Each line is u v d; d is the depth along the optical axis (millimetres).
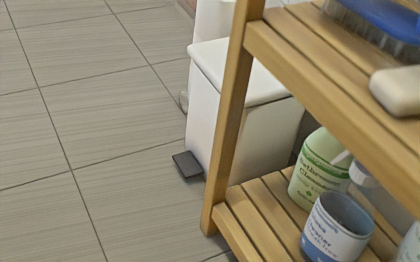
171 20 1453
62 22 1379
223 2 907
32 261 784
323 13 593
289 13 584
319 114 467
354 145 432
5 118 1042
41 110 1075
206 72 817
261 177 849
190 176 926
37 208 867
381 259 742
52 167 947
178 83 1206
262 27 541
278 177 852
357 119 428
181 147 1027
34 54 1241
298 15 573
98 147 1002
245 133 816
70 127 1041
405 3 635
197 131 926
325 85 464
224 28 947
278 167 948
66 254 800
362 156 426
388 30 503
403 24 504
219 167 723
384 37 518
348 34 549
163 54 1303
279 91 785
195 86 879
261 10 548
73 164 958
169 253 822
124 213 878
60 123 1047
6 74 1163
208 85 826
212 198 776
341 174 709
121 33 1366
